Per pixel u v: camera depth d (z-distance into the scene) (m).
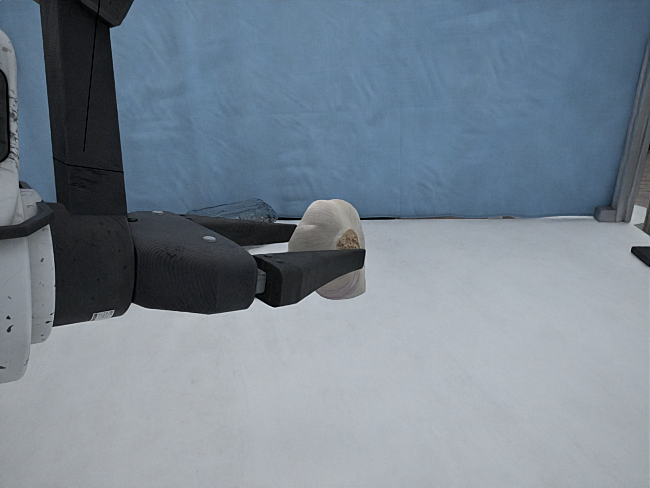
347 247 0.265
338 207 0.272
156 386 0.494
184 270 0.171
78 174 0.161
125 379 0.509
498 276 0.684
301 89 0.888
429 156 0.905
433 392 0.456
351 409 0.441
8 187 0.128
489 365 0.490
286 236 0.303
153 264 0.171
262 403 0.458
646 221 1.873
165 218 0.219
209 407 0.457
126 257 0.170
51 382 0.513
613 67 0.787
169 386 0.492
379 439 0.404
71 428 0.442
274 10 0.838
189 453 0.403
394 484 0.360
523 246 0.784
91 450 0.414
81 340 0.593
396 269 0.731
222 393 0.476
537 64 0.804
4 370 0.140
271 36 0.859
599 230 0.829
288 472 0.377
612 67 0.787
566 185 0.885
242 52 0.872
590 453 0.375
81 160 0.161
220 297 0.175
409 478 0.364
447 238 0.842
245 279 0.180
